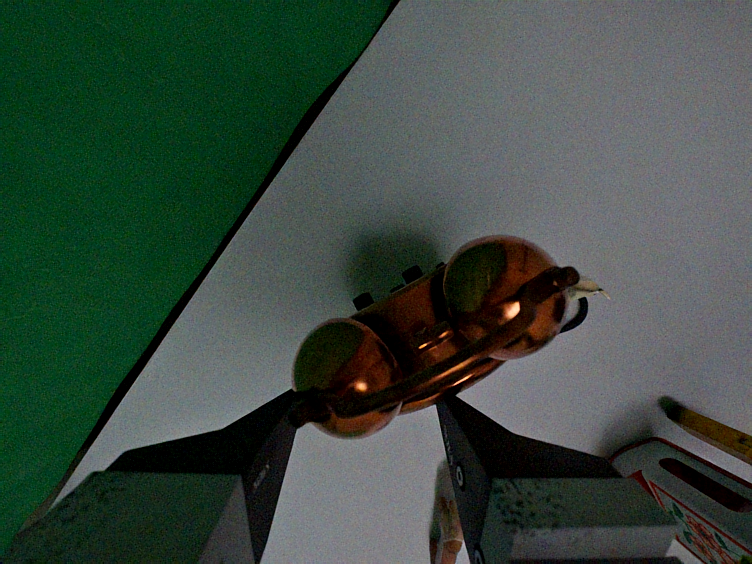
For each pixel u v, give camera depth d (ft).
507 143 0.737
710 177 0.678
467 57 0.757
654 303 0.683
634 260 0.692
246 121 0.642
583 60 0.722
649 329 0.683
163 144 0.513
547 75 0.731
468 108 0.752
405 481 0.737
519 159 0.732
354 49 0.765
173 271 0.730
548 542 0.184
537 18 0.739
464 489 0.276
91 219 0.486
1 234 0.395
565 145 0.720
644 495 0.202
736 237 0.667
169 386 0.823
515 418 0.711
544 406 0.704
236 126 0.626
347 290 0.772
